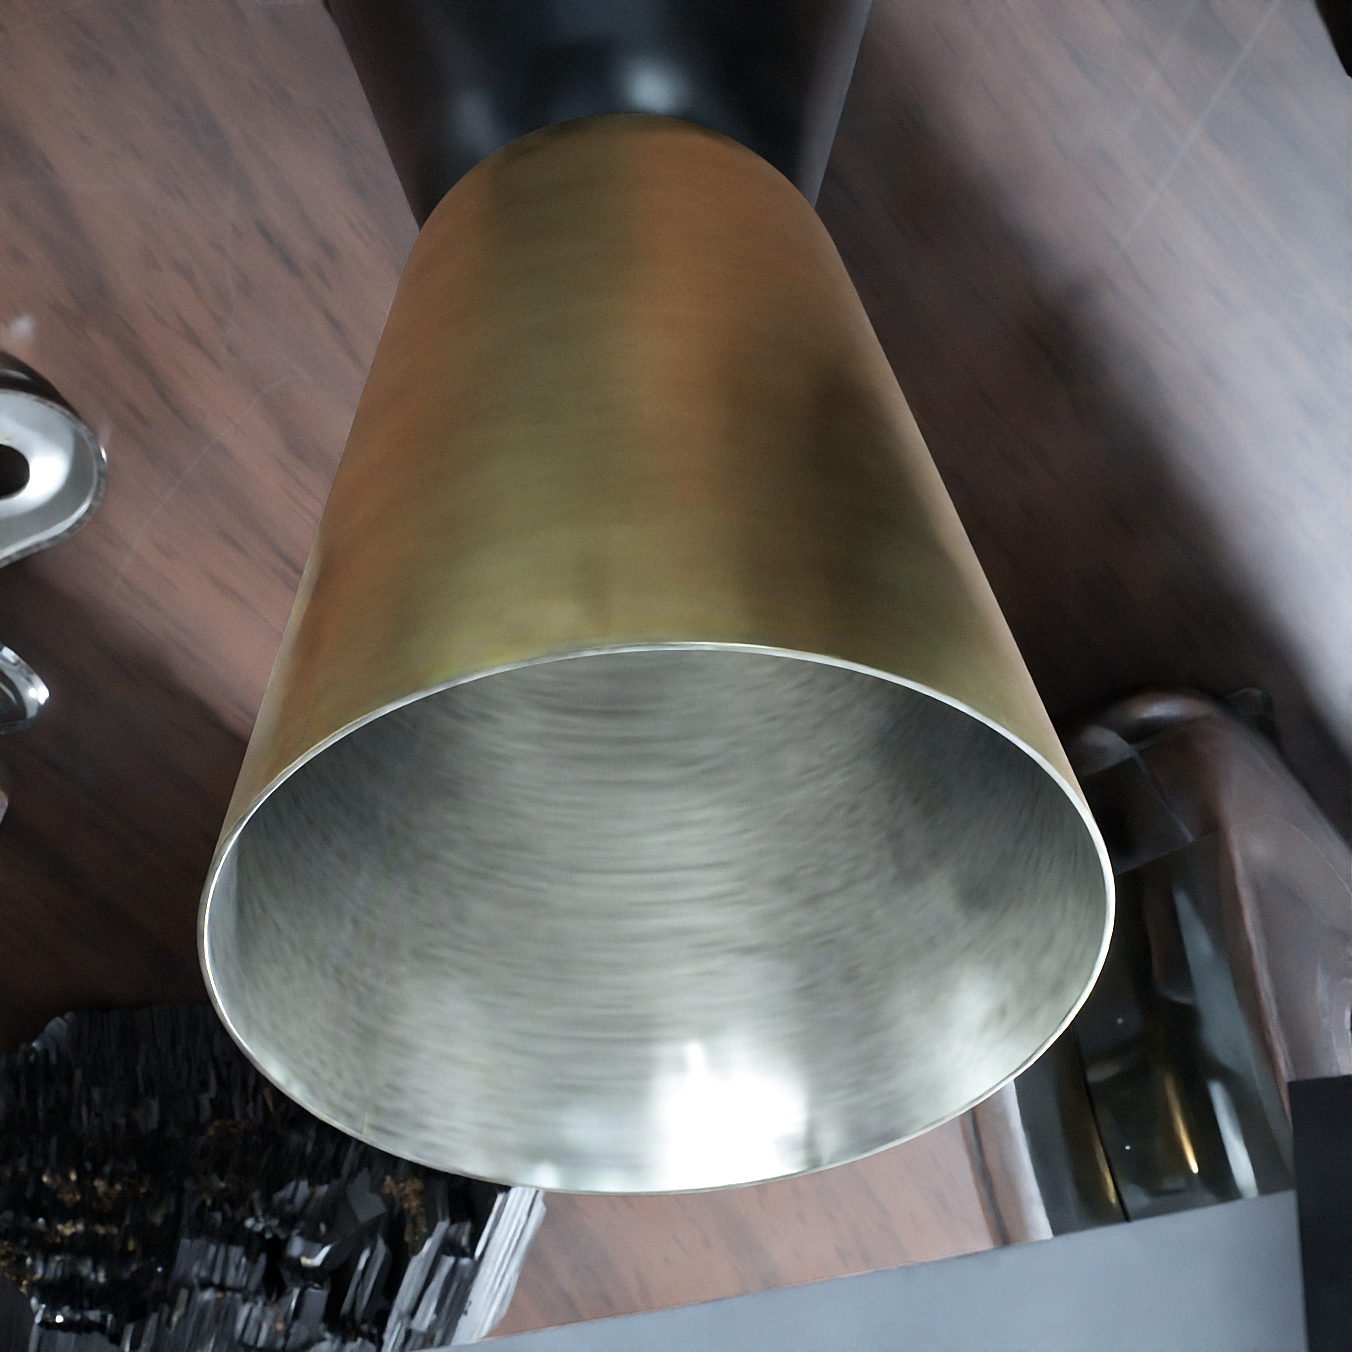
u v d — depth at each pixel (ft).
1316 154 0.753
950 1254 1.120
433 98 0.628
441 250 0.580
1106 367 0.803
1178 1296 0.222
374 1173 0.931
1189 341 0.797
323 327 0.780
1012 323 0.790
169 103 0.726
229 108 0.728
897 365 0.799
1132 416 0.816
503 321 0.543
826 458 0.514
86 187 0.743
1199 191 0.760
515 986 0.587
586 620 0.469
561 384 0.521
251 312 0.775
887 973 0.578
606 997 0.591
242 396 0.796
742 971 0.592
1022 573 0.858
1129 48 0.727
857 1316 0.229
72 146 0.733
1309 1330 0.201
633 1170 0.574
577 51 0.611
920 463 0.542
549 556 0.483
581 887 0.602
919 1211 1.097
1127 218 0.766
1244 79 0.735
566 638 0.466
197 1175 0.927
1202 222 0.768
